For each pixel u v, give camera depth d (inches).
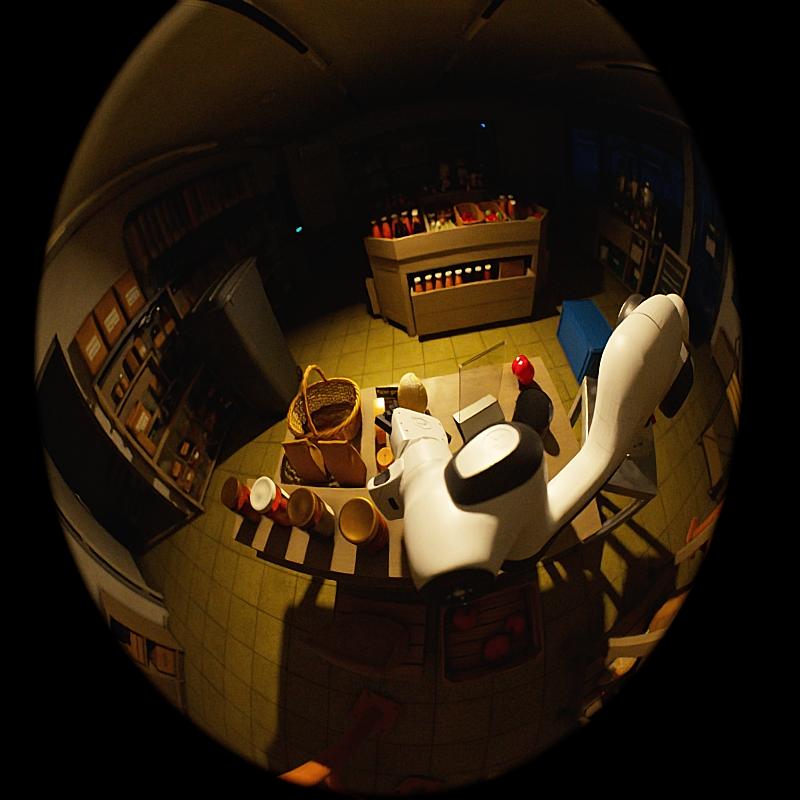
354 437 30.24
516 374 27.40
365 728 10.79
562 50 26.41
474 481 7.09
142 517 51.02
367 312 111.52
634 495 13.74
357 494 19.28
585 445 8.66
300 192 174.04
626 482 14.79
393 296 86.07
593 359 47.19
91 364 19.43
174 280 54.36
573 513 7.26
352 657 16.12
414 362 80.87
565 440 21.14
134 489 57.02
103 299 24.59
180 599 30.02
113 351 28.11
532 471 6.45
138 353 41.79
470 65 70.46
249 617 32.54
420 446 11.42
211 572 40.24
